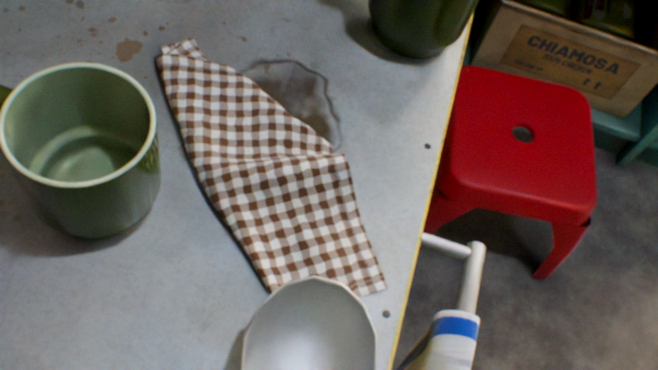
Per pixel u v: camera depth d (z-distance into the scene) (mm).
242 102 487
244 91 491
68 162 446
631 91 1392
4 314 397
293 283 398
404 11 502
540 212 1158
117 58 500
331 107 513
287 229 446
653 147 1461
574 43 1328
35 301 404
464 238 1362
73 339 397
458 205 1166
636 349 1310
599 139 1516
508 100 1233
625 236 1436
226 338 413
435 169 505
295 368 408
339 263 445
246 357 381
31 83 383
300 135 482
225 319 419
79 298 409
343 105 517
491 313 1292
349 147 499
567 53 1354
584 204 1148
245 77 499
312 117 505
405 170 498
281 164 452
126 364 395
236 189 448
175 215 447
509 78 1258
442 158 1178
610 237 1428
